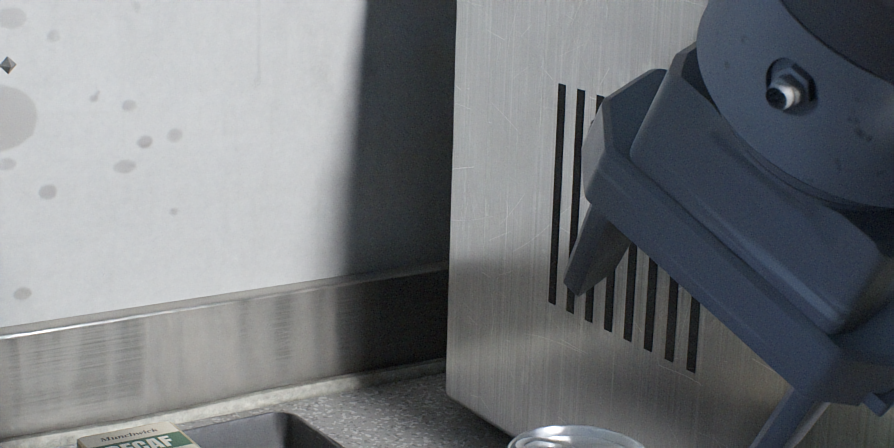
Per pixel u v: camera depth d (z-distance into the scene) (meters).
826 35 0.396
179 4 0.931
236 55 0.957
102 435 0.822
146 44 0.926
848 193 0.424
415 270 1.043
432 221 1.056
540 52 0.852
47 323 0.929
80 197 0.928
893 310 0.481
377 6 0.997
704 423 0.775
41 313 0.933
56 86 0.905
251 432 0.905
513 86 0.877
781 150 0.423
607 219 0.528
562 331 0.866
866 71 0.395
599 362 0.841
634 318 0.811
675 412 0.793
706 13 0.447
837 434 0.701
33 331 0.917
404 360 1.051
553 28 0.840
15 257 0.917
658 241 0.498
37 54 0.895
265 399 0.995
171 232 0.963
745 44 0.420
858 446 0.691
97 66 0.915
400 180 1.036
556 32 0.838
